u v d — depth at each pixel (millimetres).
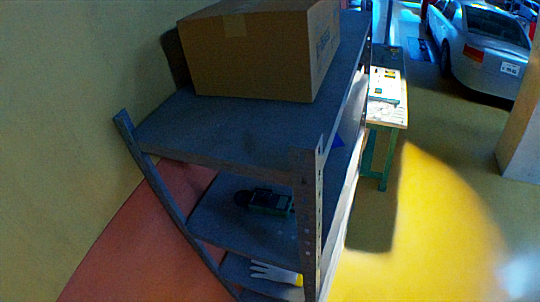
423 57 4755
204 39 525
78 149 441
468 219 1991
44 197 368
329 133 477
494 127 2874
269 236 759
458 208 2098
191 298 918
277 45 488
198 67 583
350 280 1799
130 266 612
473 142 2711
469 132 2852
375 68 2334
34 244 340
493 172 2328
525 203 1947
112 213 550
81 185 458
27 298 302
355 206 2296
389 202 2277
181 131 533
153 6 541
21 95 293
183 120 565
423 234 1981
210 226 802
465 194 2196
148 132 548
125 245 594
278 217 807
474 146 2660
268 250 725
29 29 271
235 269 1071
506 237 1754
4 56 240
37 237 348
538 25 1425
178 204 796
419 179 2423
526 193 2029
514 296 1345
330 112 526
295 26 450
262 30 475
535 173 2016
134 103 571
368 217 2193
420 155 2663
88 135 461
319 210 491
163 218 734
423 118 3140
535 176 2036
